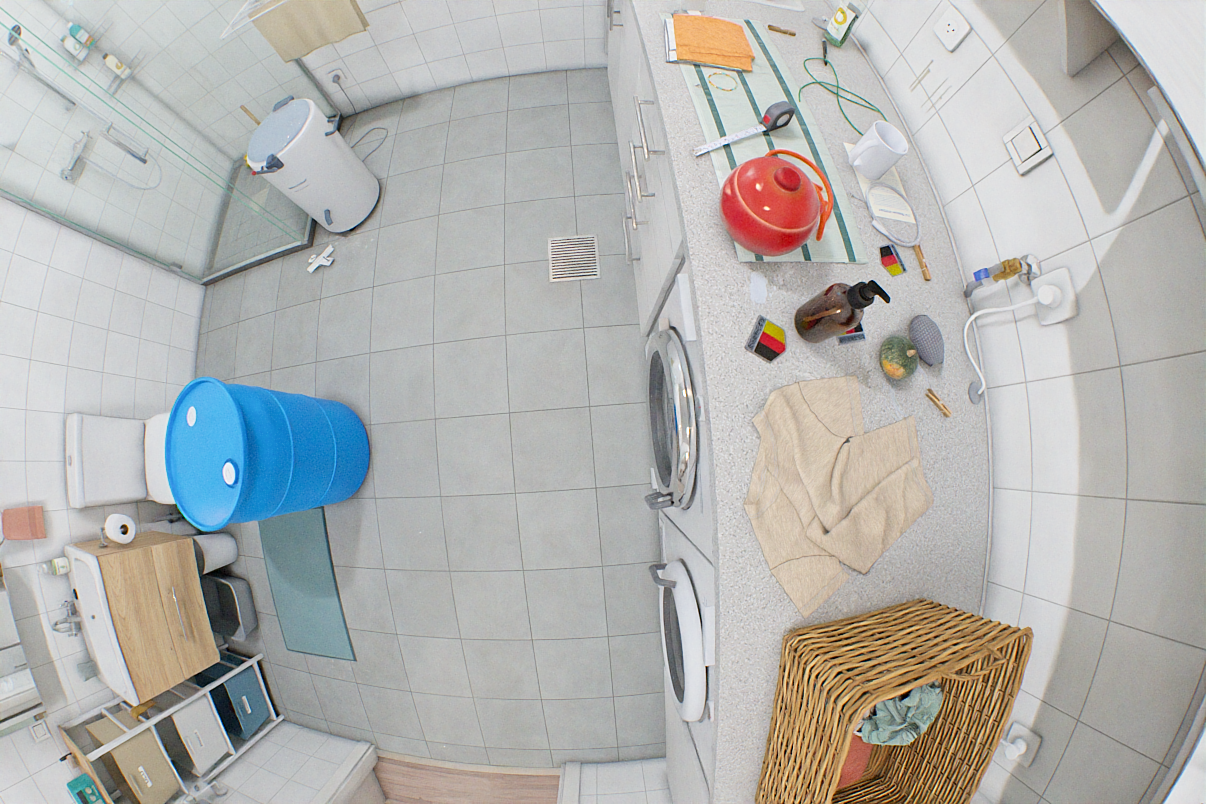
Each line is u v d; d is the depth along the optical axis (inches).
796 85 22.71
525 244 58.37
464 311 57.65
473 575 55.16
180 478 29.88
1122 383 9.66
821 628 20.27
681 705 32.01
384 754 52.34
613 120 60.12
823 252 21.86
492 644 54.44
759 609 20.59
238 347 57.30
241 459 29.42
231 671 44.08
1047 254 13.81
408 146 59.83
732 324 21.62
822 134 22.69
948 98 17.22
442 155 59.61
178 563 37.95
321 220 52.49
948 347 21.68
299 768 40.38
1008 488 19.38
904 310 21.80
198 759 27.80
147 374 43.97
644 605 55.00
